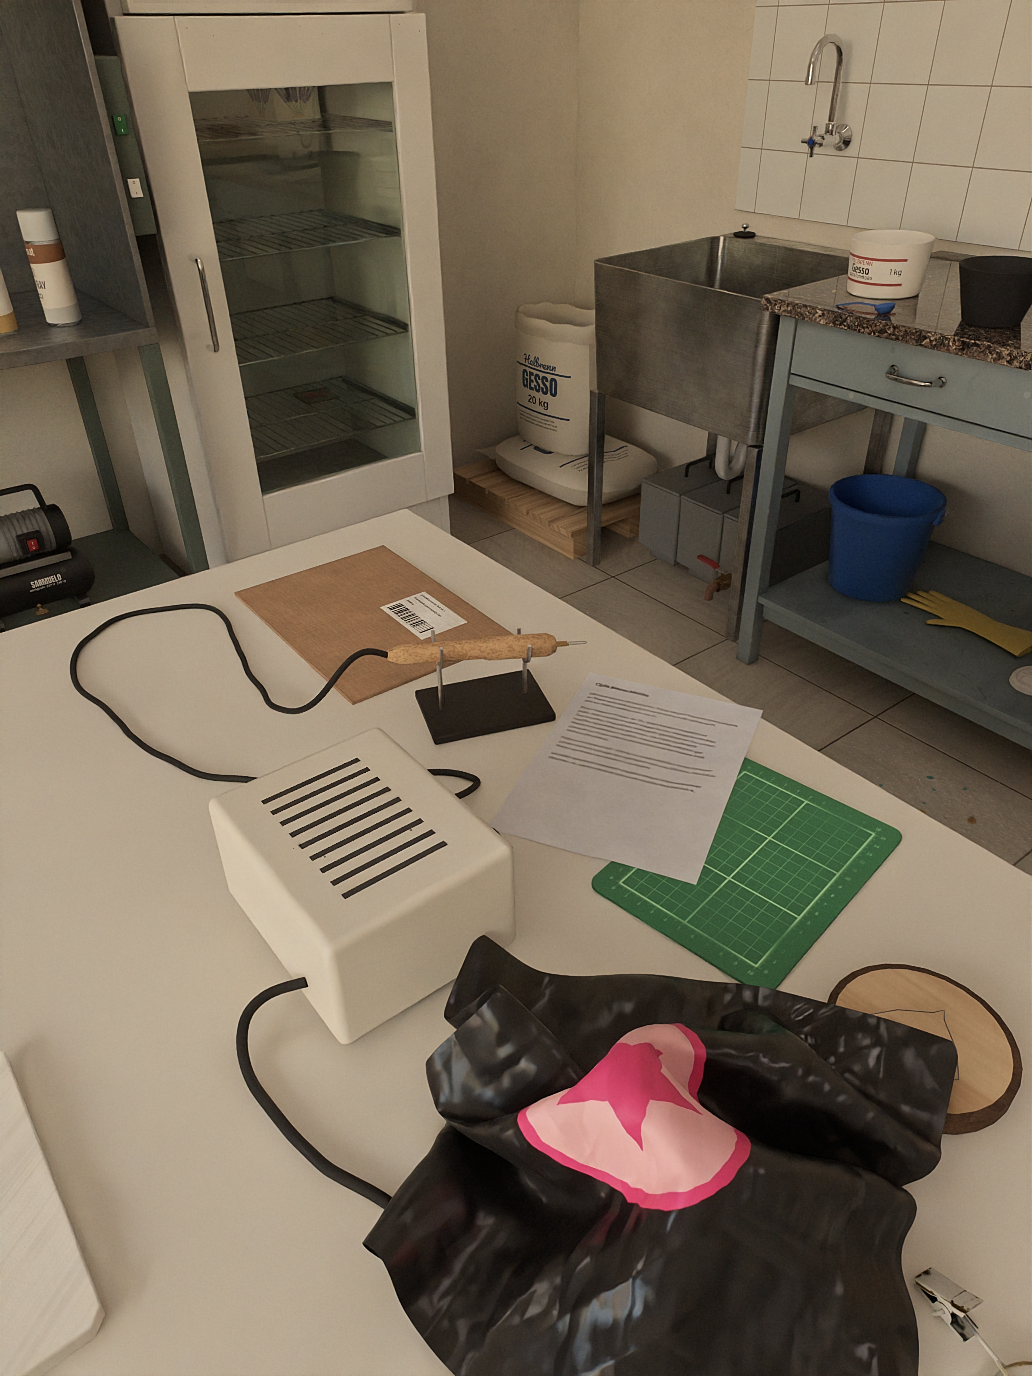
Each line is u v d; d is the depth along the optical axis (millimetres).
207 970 587
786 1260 408
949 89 2214
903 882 636
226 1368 417
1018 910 616
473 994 546
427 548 1049
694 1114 424
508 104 2946
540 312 3142
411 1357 419
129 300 1999
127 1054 541
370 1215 467
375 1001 529
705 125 2747
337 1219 465
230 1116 509
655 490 2839
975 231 2270
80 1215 471
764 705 2343
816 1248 414
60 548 2312
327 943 493
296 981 540
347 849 548
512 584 979
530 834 677
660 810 693
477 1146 487
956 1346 420
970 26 2140
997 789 2079
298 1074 528
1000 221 2222
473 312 3176
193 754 760
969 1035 528
